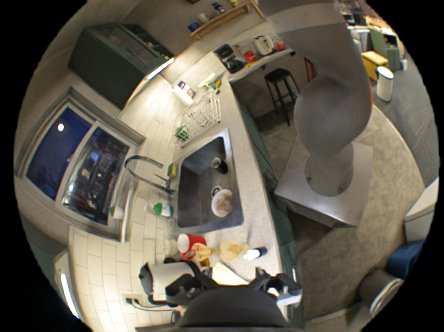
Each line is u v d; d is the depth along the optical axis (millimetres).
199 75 1353
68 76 251
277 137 1608
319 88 184
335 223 659
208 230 503
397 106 507
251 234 403
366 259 434
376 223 525
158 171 822
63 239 156
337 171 311
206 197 850
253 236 395
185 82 1398
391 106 599
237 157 600
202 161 915
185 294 85
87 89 433
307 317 423
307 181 513
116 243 392
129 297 260
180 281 104
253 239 390
